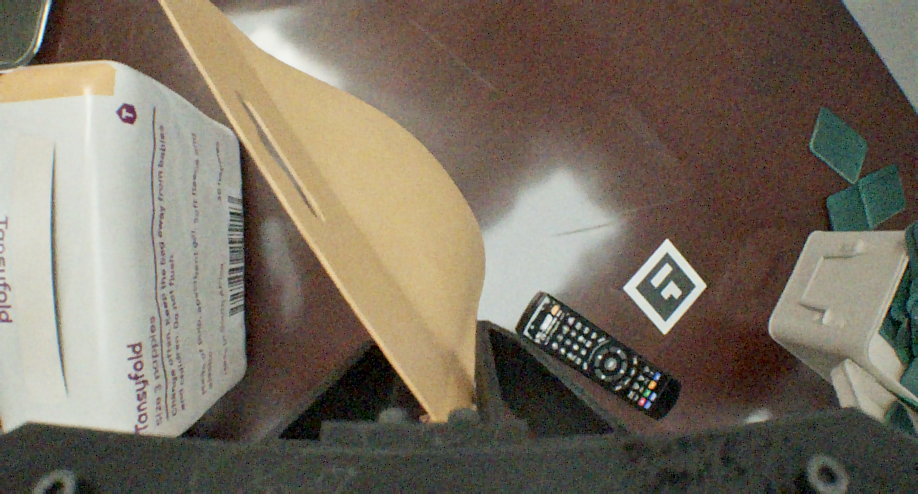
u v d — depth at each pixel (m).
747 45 0.550
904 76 0.563
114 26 0.473
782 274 0.556
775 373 0.556
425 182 0.174
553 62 0.524
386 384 0.111
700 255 0.543
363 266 0.096
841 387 0.398
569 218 0.526
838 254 0.488
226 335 0.415
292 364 0.497
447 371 0.103
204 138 0.375
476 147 0.516
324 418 0.093
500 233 0.519
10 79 0.245
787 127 0.557
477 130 0.516
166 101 0.308
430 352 0.101
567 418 0.096
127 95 0.263
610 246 0.531
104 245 0.254
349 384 0.098
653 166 0.536
